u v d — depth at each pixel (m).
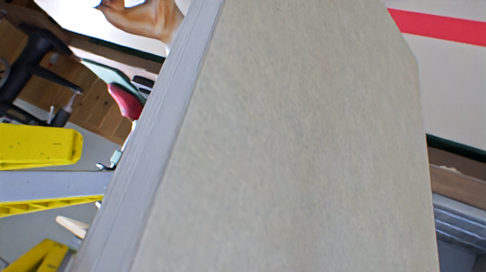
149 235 0.057
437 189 0.805
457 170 0.687
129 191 0.067
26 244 1.665
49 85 2.035
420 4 0.391
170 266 0.058
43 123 1.494
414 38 0.442
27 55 1.684
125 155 0.077
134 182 0.068
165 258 0.058
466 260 1.062
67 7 0.907
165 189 0.061
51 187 0.158
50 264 0.054
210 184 0.069
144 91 1.088
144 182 0.063
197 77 0.074
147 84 1.075
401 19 0.423
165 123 0.071
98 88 1.907
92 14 0.871
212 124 0.074
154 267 0.056
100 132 1.777
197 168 0.068
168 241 0.059
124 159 0.076
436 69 0.475
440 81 0.493
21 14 1.610
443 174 0.716
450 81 0.483
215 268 0.065
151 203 0.059
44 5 0.975
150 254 0.056
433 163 0.704
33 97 2.035
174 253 0.059
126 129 1.744
